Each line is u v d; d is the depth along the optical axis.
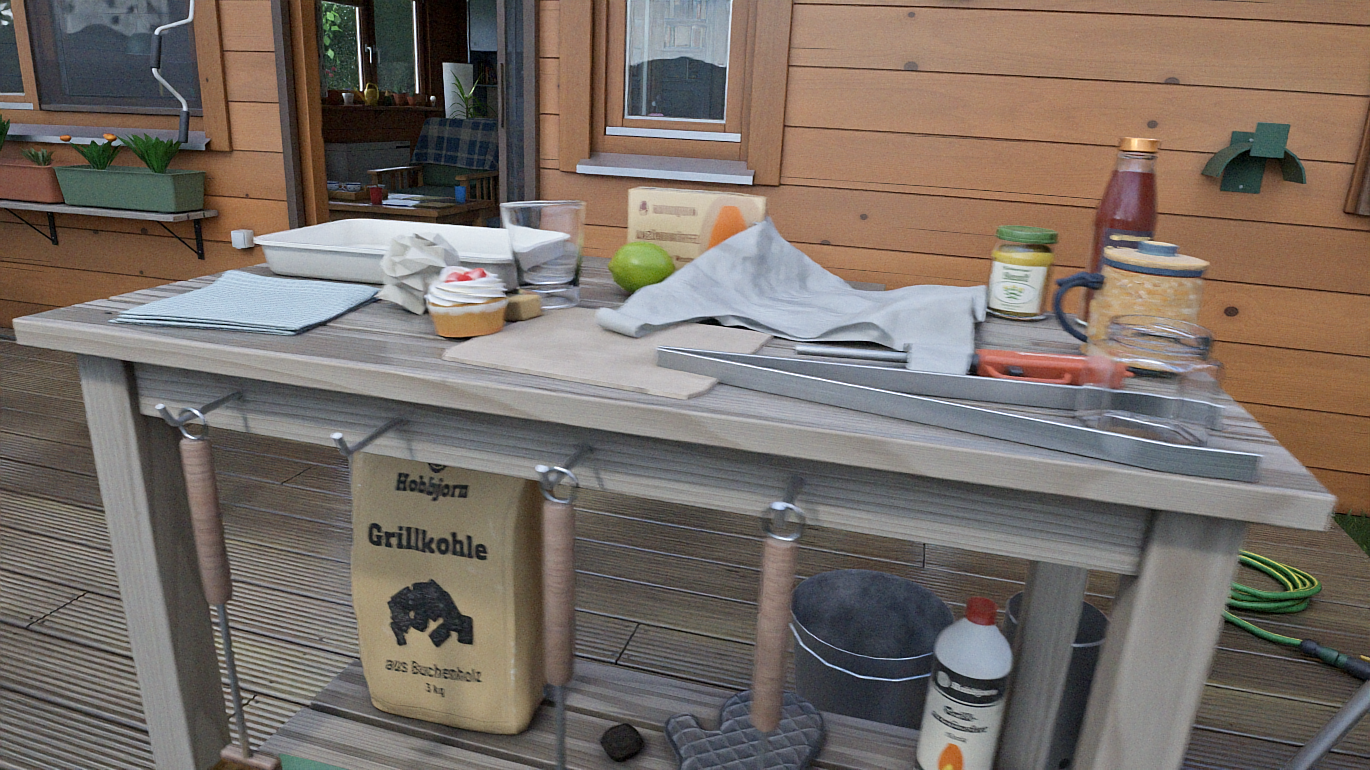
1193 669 0.569
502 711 1.057
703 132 2.715
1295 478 0.512
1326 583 2.094
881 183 2.584
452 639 1.033
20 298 3.655
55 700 1.478
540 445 0.664
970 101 2.453
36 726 1.412
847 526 0.616
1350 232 2.291
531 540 1.012
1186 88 2.299
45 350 3.432
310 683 1.571
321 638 1.701
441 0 8.739
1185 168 2.356
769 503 0.627
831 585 1.547
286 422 0.724
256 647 1.661
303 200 3.161
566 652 0.642
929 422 0.573
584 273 1.028
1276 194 2.314
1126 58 2.317
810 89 2.559
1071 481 0.525
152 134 3.211
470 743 1.057
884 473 0.597
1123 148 0.825
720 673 1.661
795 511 0.564
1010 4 2.354
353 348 0.683
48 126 3.362
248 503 2.243
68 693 1.497
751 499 0.630
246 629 1.718
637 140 2.766
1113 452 0.523
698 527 2.241
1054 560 0.583
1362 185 2.226
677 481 0.642
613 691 1.164
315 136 3.103
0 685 1.508
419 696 1.068
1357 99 2.198
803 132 2.601
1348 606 1.989
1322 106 2.225
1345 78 2.192
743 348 0.723
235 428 0.741
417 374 0.629
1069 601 0.956
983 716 0.944
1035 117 2.420
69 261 3.518
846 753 1.069
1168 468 0.511
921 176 2.548
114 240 3.421
